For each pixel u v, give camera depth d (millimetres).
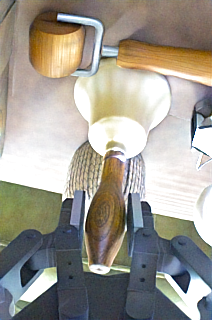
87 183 324
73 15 254
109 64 296
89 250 226
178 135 352
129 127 278
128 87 292
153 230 205
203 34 273
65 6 270
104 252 222
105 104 287
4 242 472
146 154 376
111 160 268
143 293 155
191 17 265
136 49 265
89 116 301
